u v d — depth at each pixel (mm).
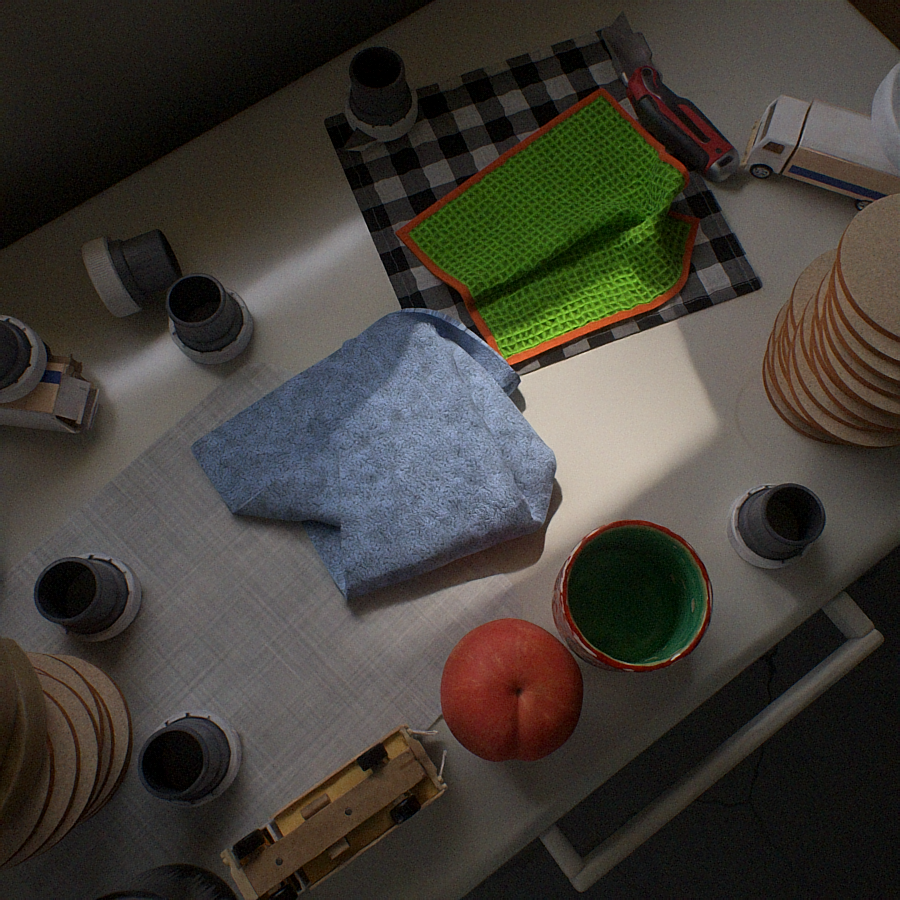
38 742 448
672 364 629
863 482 607
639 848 1318
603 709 560
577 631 489
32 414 567
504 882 1301
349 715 554
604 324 633
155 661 561
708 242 657
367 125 659
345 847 492
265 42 766
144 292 606
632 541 540
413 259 648
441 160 673
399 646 567
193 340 599
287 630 569
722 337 636
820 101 635
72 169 748
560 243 634
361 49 703
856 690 1389
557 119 682
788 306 598
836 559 591
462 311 637
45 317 630
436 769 512
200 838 532
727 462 609
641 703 562
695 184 670
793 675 1394
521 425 587
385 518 568
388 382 597
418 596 576
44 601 528
